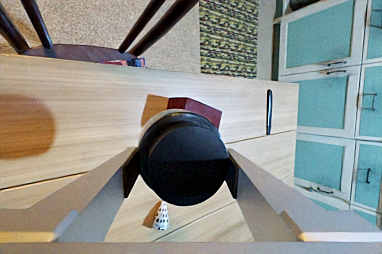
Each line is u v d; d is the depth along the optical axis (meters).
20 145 0.192
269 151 0.477
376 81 1.149
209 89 0.337
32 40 0.741
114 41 0.919
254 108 0.422
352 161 1.326
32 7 0.292
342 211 0.057
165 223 0.281
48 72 0.200
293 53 1.548
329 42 1.337
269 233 0.065
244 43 1.481
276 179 0.085
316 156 1.522
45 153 0.205
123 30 0.939
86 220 0.061
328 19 1.329
